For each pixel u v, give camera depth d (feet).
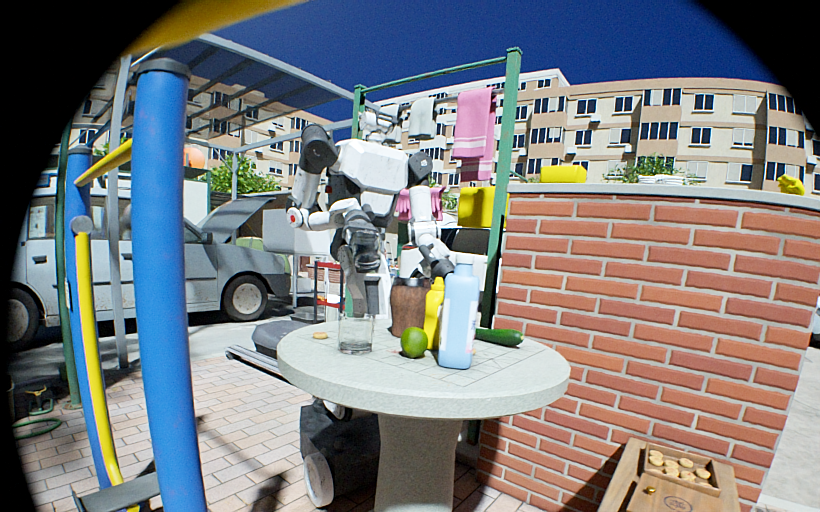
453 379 2.551
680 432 3.844
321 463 4.469
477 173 5.563
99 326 12.168
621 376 4.124
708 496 2.758
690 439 3.794
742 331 3.388
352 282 4.776
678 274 3.649
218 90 11.681
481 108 5.169
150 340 1.839
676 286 3.677
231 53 9.337
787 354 3.181
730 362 3.486
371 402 2.310
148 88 1.538
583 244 4.144
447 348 2.734
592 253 4.104
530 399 2.517
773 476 5.996
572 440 4.556
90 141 14.870
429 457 3.406
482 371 2.793
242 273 14.967
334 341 3.303
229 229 14.128
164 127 1.628
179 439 2.022
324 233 19.462
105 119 13.559
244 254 14.094
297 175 4.379
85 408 3.550
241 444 5.867
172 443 1.999
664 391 3.887
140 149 1.611
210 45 8.754
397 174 4.600
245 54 9.096
